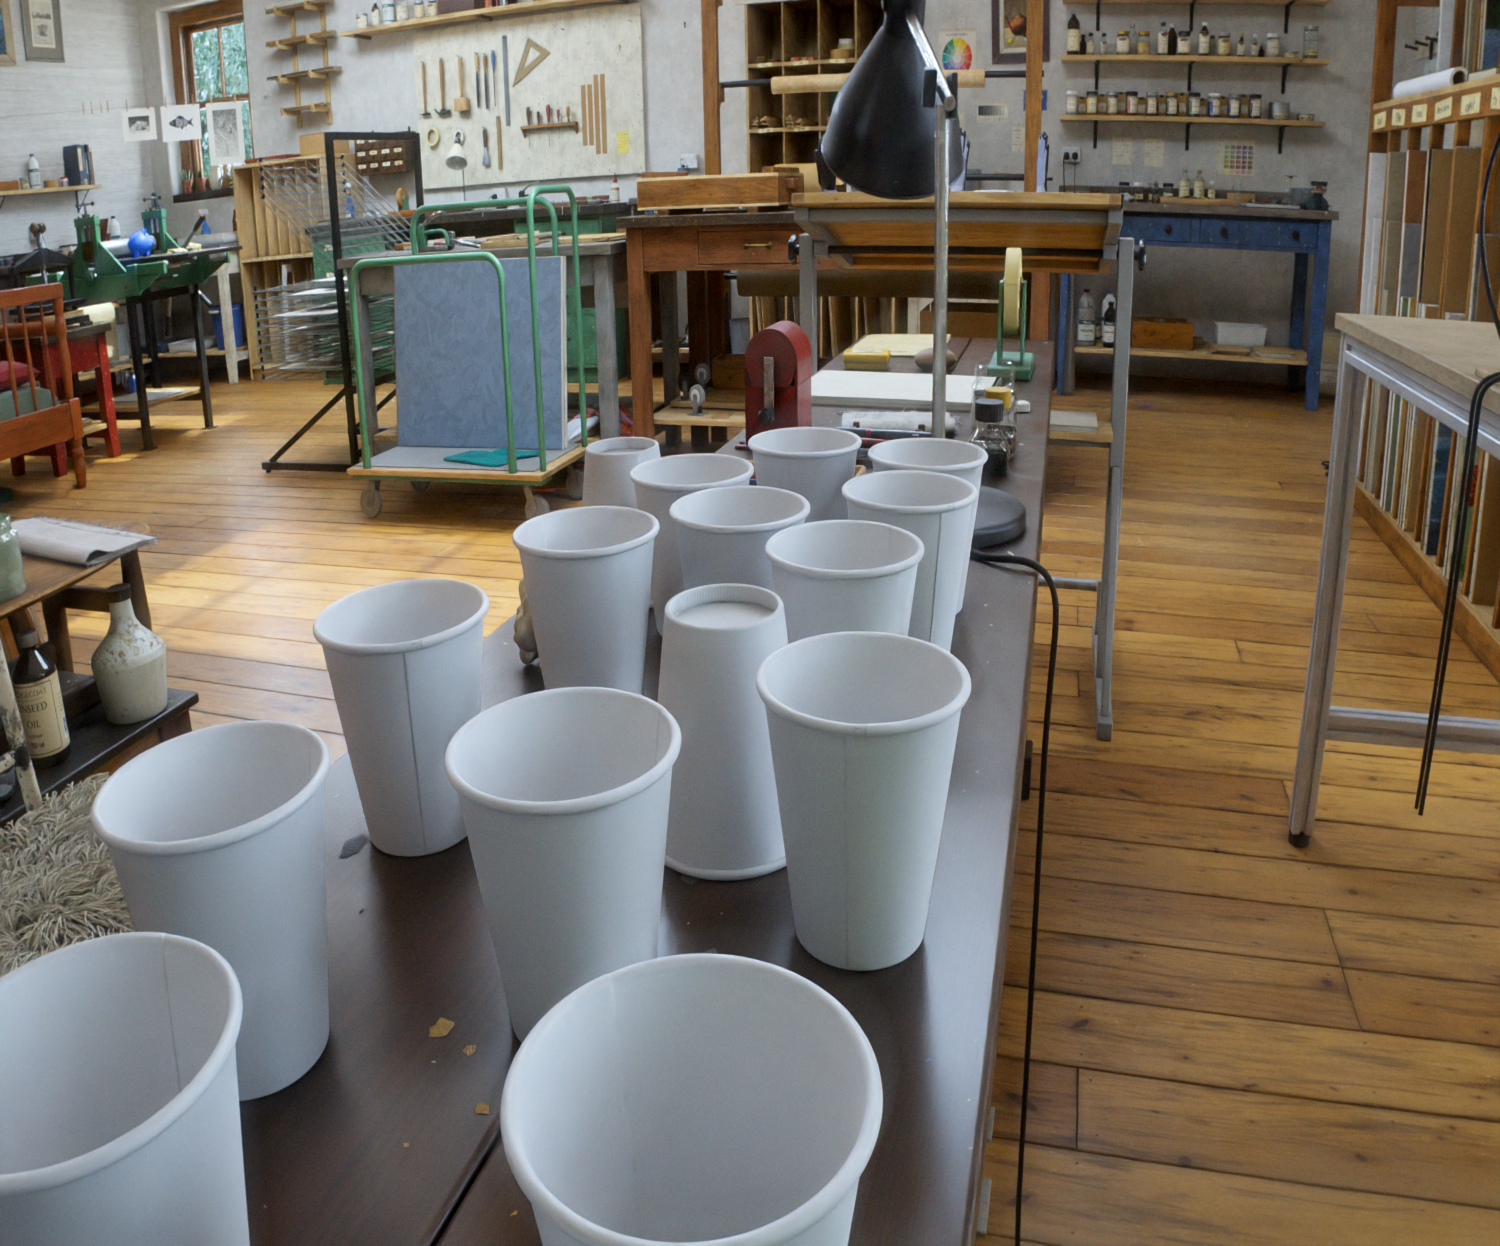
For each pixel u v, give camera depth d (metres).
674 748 0.392
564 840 0.366
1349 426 1.790
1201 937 1.773
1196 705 2.560
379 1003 0.435
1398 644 2.842
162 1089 0.301
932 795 0.427
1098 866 1.981
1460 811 2.065
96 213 7.991
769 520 0.714
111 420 5.716
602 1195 0.281
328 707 2.713
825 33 6.303
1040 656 2.857
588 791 0.446
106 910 1.022
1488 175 1.094
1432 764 2.243
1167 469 4.621
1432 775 2.201
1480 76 2.831
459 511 4.338
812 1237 0.219
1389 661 2.742
